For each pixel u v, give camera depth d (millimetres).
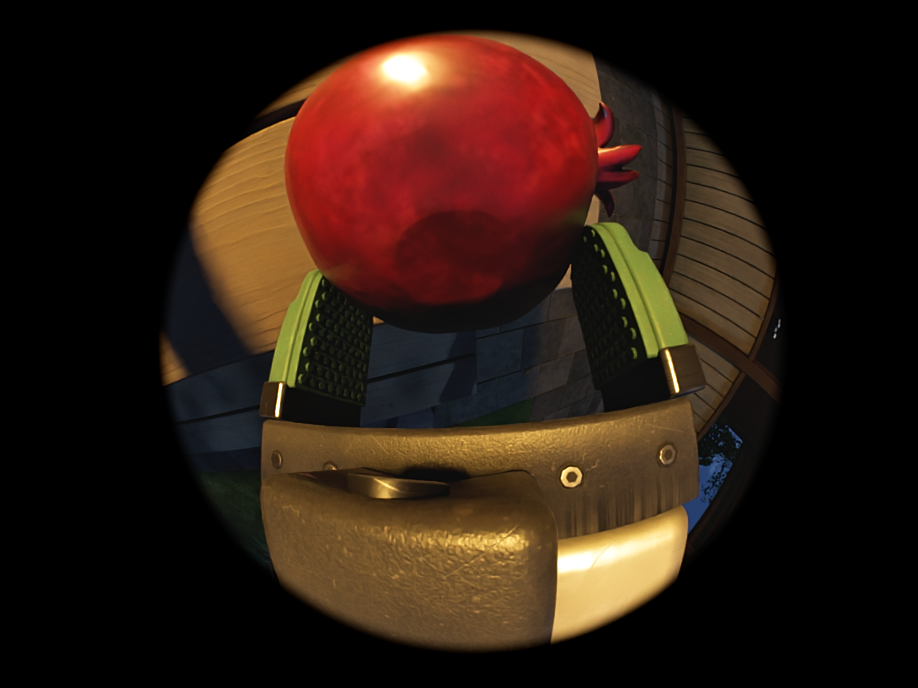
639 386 51
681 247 1117
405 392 564
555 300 1203
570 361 1538
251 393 395
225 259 84
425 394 592
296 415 55
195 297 80
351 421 81
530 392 1537
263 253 95
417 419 1153
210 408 350
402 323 68
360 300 60
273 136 63
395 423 1100
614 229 57
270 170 74
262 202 81
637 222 1149
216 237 74
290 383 54
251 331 111
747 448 1831
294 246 102
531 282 59
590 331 75
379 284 50
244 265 92
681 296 1219
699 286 1070
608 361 64
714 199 756
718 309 971
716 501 1538
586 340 81
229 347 107
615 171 62
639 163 934
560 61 82
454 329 76
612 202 81
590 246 65
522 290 60
